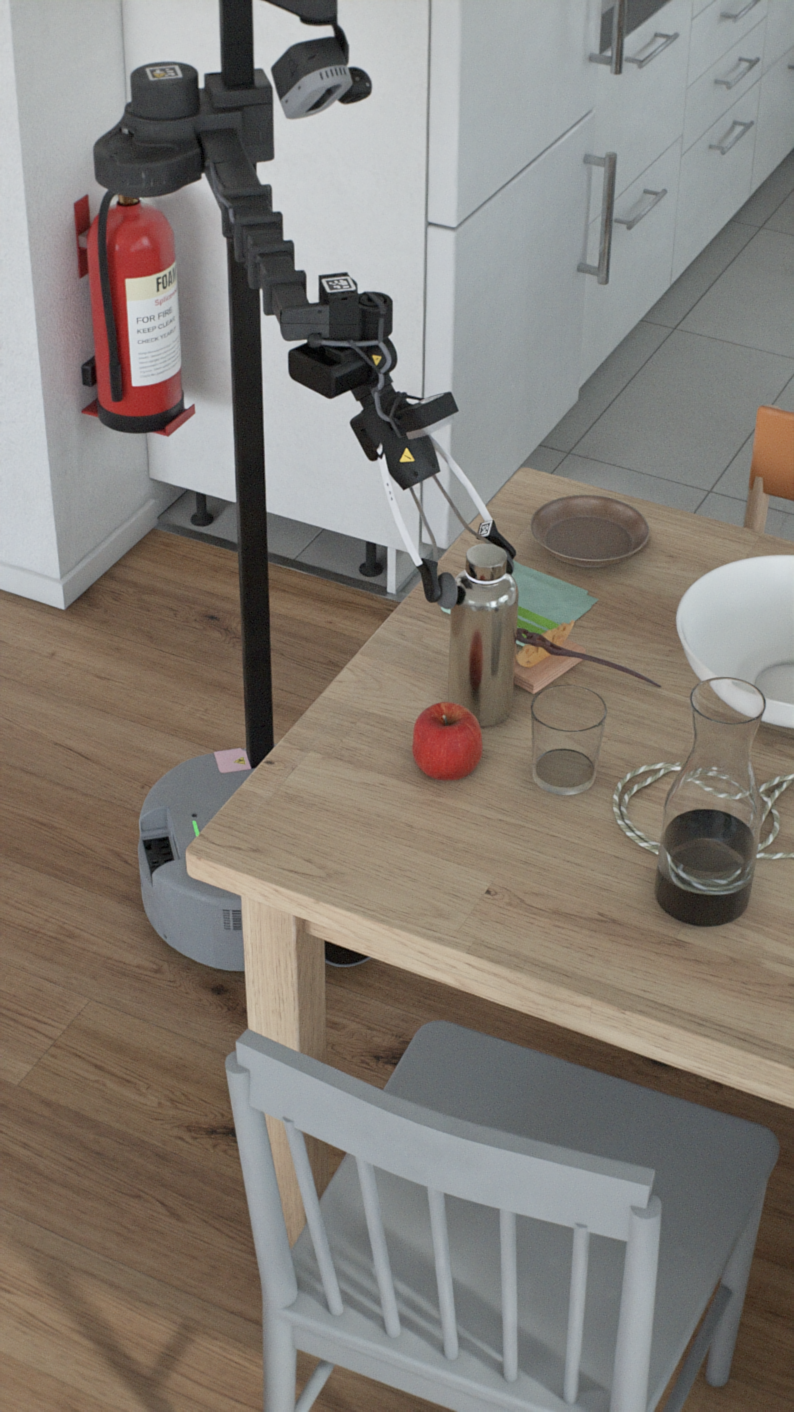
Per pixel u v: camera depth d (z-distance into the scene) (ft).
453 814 7.344
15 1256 8.749
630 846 7.219
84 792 11.153
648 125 13.692
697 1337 7.672
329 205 11.283
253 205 7.763
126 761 11.358
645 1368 6.116
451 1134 5.621
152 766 11.327
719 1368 8.175
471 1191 5.727
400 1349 6.678
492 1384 6.571
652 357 14.945
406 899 7.004
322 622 12.374
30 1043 9.727
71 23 10.813
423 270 11.240
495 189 11.349
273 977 7.545
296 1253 6.983
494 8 10.642
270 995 7.611
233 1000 9.968
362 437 7.545
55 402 11.790
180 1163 9.175
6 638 12.227
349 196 11.192
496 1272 6.927
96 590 12.614
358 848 7.201
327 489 12.390
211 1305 8.572
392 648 8.101
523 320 12.300
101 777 11.250
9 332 11.499
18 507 12.223
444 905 6.983
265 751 10.463
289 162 11.247
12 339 11.517
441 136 10.738
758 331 15.287
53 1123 9.343
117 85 11.390
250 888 7.112
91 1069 9.606
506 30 10.862
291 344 11.924
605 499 8.807
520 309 12.205
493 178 11.280
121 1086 9.527
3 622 12.352
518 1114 7.481
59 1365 8.315
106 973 10.097
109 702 11.761
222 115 8.305
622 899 7.010
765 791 7.451
